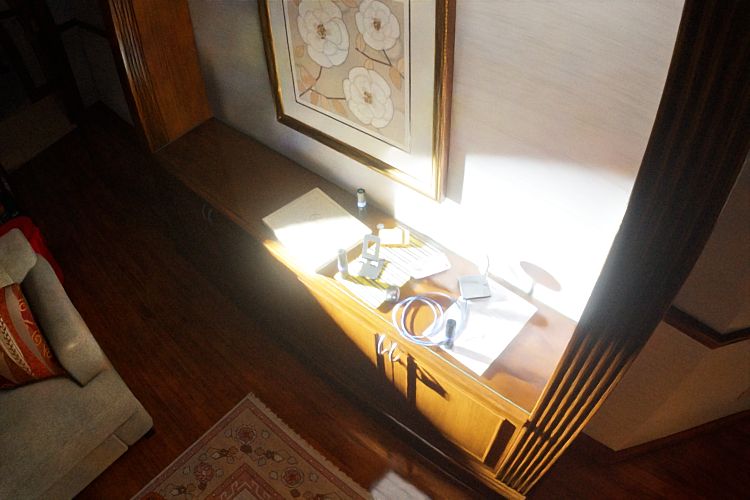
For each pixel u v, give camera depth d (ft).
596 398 3.281
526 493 5.145
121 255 8.844
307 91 5.402
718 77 1.564
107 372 5.395
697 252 2.065
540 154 3.933
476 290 5.028
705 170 1.839
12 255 5.487
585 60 3.155
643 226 2.243
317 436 6.447
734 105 1.578
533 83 3.574
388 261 5.351
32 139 12.365
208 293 8.206
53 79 11.558
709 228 1.950
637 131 3.192
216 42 6.225
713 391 4.645
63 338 5.005
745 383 4.735
